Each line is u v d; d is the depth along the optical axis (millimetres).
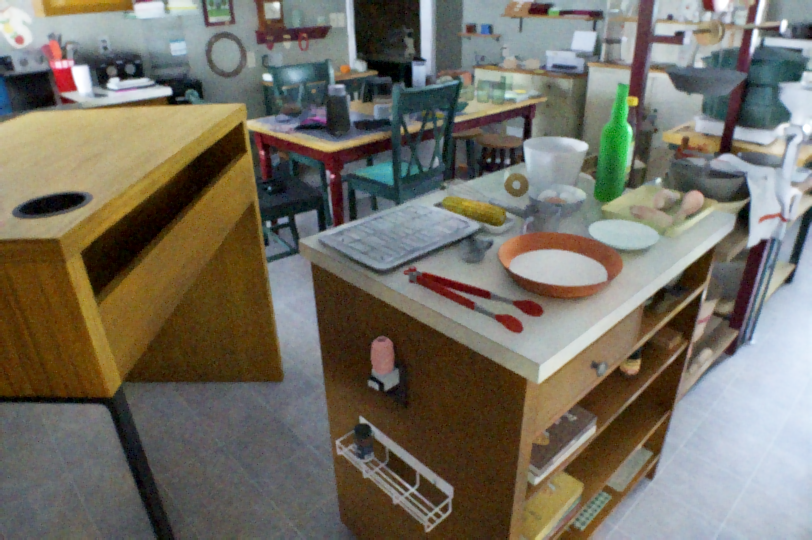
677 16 4236
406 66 5942
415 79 3693
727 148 2105
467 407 990
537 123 4955
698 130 2253
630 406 1627
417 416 1124
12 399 968
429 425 1102
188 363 2196
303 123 3003
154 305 1135
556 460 1097
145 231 1482
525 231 1194
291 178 3138
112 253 1313
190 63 4060
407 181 2953
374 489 1390
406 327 1049
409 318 1032
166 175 1192
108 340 956
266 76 4418
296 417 2051
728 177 1573
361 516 1510
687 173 1632
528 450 950
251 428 2002
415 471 1205
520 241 1139
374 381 1089
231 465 1843
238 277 2014
